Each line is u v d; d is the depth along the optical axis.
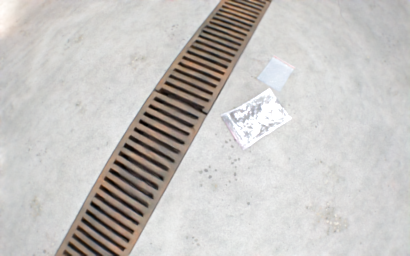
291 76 0.490
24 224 0.382
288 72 0.494
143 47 0.529
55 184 0.412
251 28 0.545
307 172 0.412
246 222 0.384
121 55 0.522
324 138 0.435
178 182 0.413
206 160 0.427
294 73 0.493
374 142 0.428
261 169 0.418
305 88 0.478
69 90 0.492
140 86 0.488
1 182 0.413
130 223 0.387
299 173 0.412
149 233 0.380
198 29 0.546
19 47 0.557
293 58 0.508
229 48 0.535
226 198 0.401
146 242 0.374
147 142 0.443
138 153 0.536
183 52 0.519
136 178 0.418
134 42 0.536
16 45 0.561
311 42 0.528
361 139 0.432
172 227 0.384
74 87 0.495
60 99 0.485
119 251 0.368
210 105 0.467
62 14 0.598
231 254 0.364
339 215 0.379
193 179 0.414
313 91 0.475
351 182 0.400
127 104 0.473
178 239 0.376
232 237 0.375
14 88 0.503
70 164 0.428
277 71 0.495
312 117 0.453
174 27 0.550
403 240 0.353
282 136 0.440
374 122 0.445
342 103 0.464
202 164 0.424
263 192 0.402
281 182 0.407
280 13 0.567
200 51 0.519
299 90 0.476
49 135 0.452
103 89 0.489
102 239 0.375
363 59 0.509
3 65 0.535
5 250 0.362
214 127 0.450
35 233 0.375
